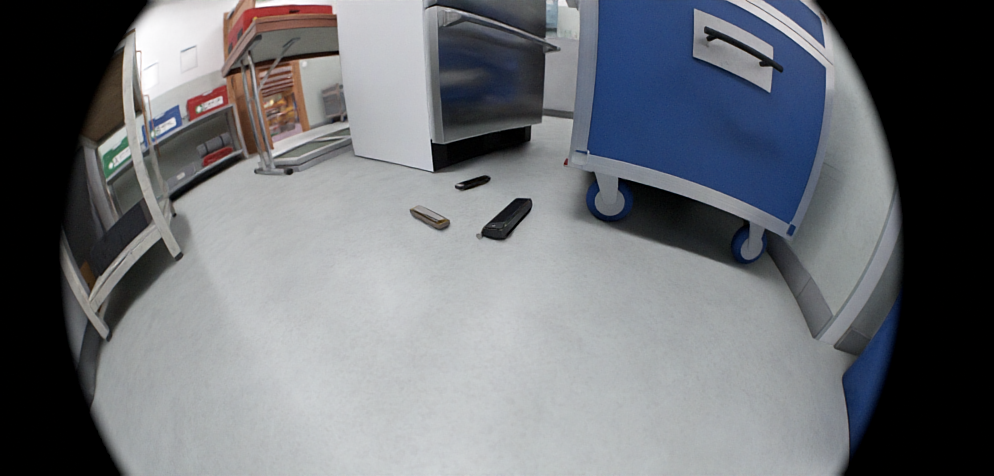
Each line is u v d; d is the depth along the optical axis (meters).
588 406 0.204
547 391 0.221
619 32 0.226
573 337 0.271
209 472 0.086
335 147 1.028
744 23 0.100
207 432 0.124
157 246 0.487
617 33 0.228
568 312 0.302
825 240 0.174
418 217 0.486
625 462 0.153
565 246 0.414
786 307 0.249
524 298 0.323
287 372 0.221
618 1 0.192
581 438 0.179
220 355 0.215
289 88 11.195
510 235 0.442
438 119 0.595
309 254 0.406
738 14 0.096
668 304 0.300
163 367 0.155
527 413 0.204
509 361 0.251
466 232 0.451
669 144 0.292
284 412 0.182
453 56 0.512
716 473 0.109
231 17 0.875
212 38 0.874
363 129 0.843
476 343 0.270
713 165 0.269
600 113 0.318
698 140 0.263
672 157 0.301
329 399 0.205
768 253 0.391
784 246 0.323
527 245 0.417
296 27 0.534
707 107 0.226
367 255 0.400
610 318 0.290
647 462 0.147
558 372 0.237
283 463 0.137
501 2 0.509
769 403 0.139
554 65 1.762
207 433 0.123
